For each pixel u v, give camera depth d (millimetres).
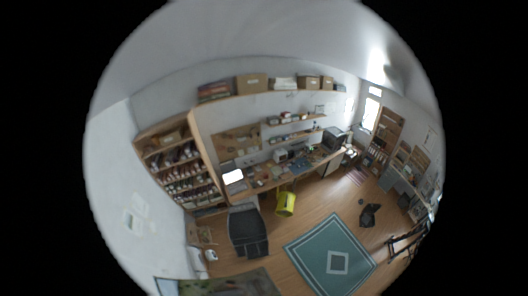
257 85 1274
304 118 1963
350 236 1537
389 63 265
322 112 2163
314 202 2343
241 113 1640
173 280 422
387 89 1543
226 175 1864
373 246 1131
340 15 108
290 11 174
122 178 530
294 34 423
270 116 1797
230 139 1785
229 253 1575
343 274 938
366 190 2298
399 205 1494
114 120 430
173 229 1143
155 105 985
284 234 1866
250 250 1136
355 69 1134
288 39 530
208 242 1527
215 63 1074
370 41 179
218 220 2121
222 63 1110
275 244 1721
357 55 483
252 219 1491
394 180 1687
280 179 1995
